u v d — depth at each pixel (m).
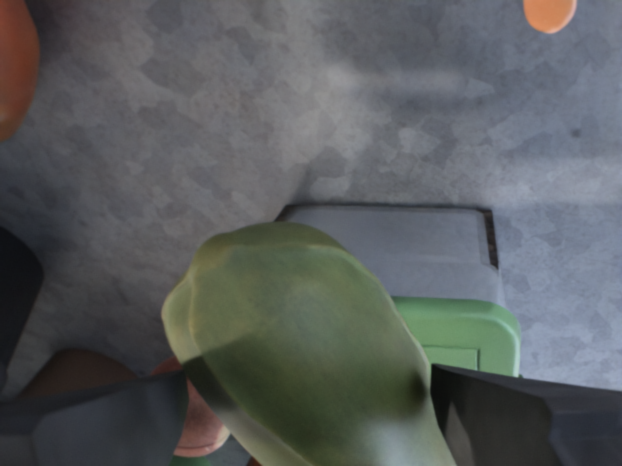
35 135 0.335
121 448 0.138
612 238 0.348
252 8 0.271
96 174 0.351
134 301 0.434
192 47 0.288
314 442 0.164
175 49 0.289
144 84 0.305
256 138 0.322
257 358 0.150
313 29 0.276
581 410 0.120
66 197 0.366
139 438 0.147
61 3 0.278
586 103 0.289
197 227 0.374
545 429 0.122
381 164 0.326
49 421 0.109
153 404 0.154
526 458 0.133
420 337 0.283
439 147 0.315
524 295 0.389
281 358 0.151
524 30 0.267
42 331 0.473
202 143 0.328
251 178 0.342
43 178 0.357
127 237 0.387
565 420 0.120
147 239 0.386
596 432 0.123
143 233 0.382
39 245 0.400
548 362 0.438
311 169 0.333
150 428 0.153
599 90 0.283
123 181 0.353
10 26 0.252
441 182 0.331
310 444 0.165
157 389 0.156
